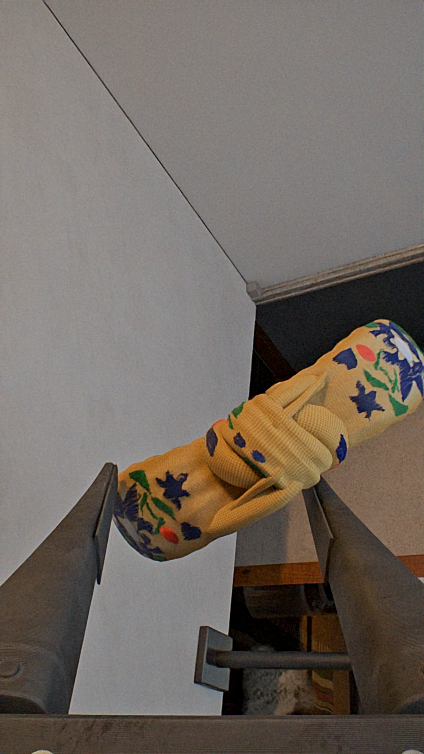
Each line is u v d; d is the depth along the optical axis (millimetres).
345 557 167
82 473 579
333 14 656
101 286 665
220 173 846
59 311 597
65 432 570
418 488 1112
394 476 1148
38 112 630
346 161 808
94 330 639
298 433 185
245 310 996
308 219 897
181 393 767
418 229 889
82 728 107
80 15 686
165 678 623
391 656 132
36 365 554
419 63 689
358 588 154
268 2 653
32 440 531
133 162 779
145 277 748
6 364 523
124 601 593
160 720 109
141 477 213
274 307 2568
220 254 955
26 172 595
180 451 206
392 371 211
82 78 714
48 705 121
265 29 678
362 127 764
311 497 203
